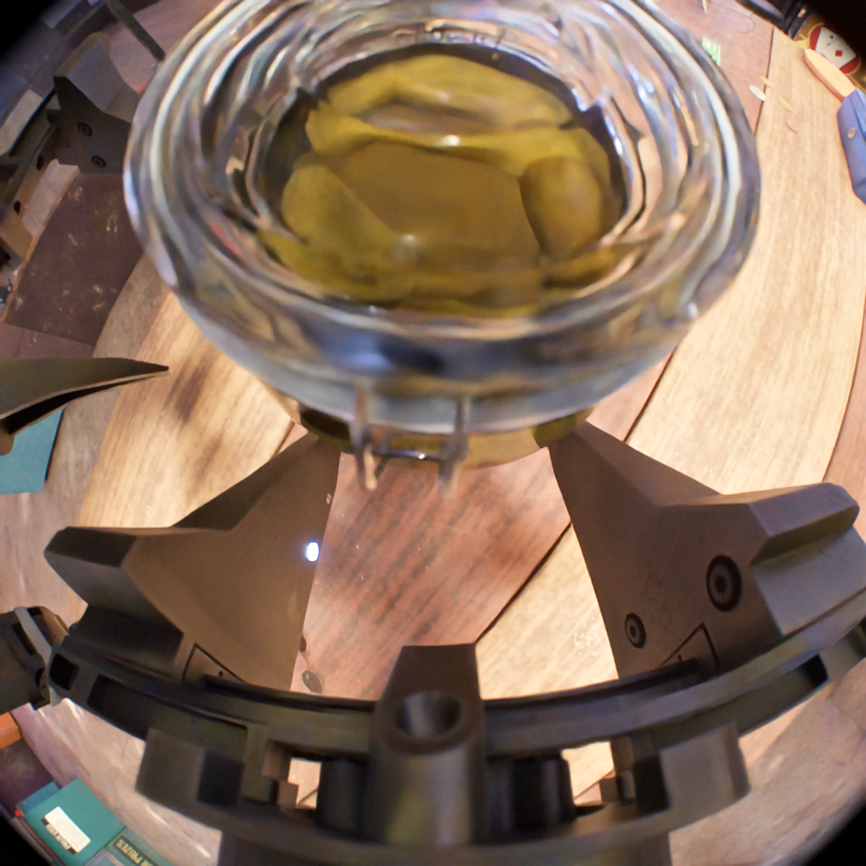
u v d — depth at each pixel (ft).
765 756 2.476
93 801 4.110
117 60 2.486
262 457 0.856
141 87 2.137
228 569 0.194
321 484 0.322
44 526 4.222
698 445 0.719
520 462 0.776
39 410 0.265
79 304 3.423
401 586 0.801
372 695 0.801
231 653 0.183
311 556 0.297
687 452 0.723
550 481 0.766
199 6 2.237
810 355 0.665
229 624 0.187
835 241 0.634
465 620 0.779
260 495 0.235
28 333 2.810
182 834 3.800
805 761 2.245
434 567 0.792
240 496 0.235
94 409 3.992
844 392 0.638
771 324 0.690
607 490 0.239
